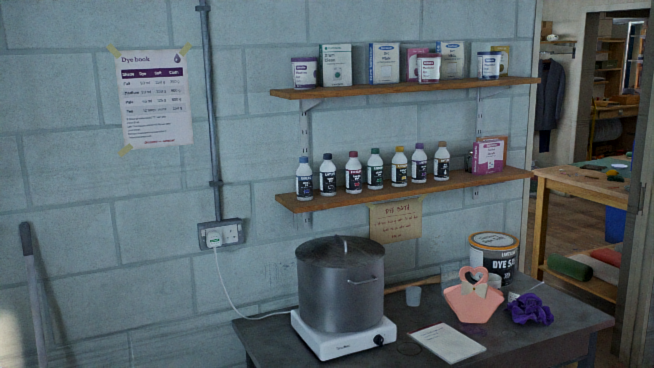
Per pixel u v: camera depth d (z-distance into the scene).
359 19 1.943
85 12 1.588
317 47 1.902
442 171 2.054
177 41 1.708
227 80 1.799
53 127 1.620
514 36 2.241
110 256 1.768
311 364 1.699
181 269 1.873
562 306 2.026
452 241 2.340
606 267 3.882
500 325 1.903
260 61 1.830
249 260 1.971
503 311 2.000
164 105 1.730
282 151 1.933
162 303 1.872
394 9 1.990
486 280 1.900
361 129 2.042
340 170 2.045
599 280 3.792
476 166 2.131
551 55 6.433
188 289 1.899
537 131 6.773
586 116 6.268
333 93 1.742
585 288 3.692
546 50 6.490
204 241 1.839
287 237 2.015
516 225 2.472
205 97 1.782
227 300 1.970
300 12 1.850
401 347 1.781
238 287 1.976
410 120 2.122
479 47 2.180
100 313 1.793
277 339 1.847
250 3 1.775
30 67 1.562
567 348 1.916
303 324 1.798
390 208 2.164
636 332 3.070
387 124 2.084
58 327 1.748
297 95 1.694
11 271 1.657
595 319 1.928
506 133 2.333
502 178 2.109
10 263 1.651
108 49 1.631
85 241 1.726
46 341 1.743
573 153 6.313
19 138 1.590
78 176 1.676
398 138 2.117
